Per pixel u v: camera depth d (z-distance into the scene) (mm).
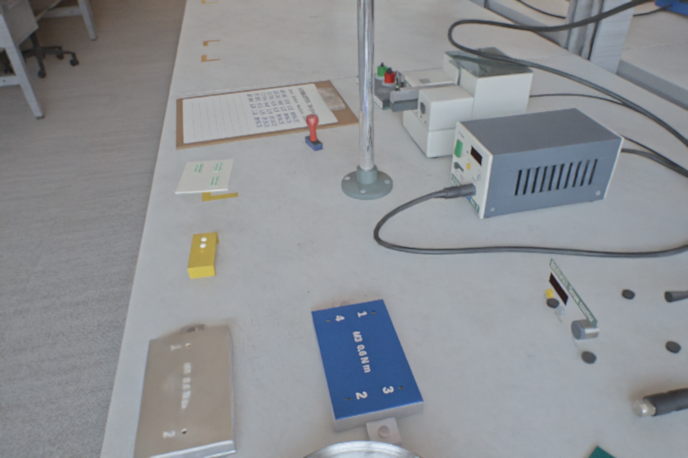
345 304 506
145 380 425
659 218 622
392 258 575
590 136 608
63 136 2844
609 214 633
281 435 400
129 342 484
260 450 390
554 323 487
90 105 3215
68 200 2281
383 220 608
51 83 3579
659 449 381
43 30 4821
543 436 392
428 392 428
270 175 739
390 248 576
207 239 590
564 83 1004
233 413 409
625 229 606
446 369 447
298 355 465
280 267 568
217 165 763
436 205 661
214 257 565
